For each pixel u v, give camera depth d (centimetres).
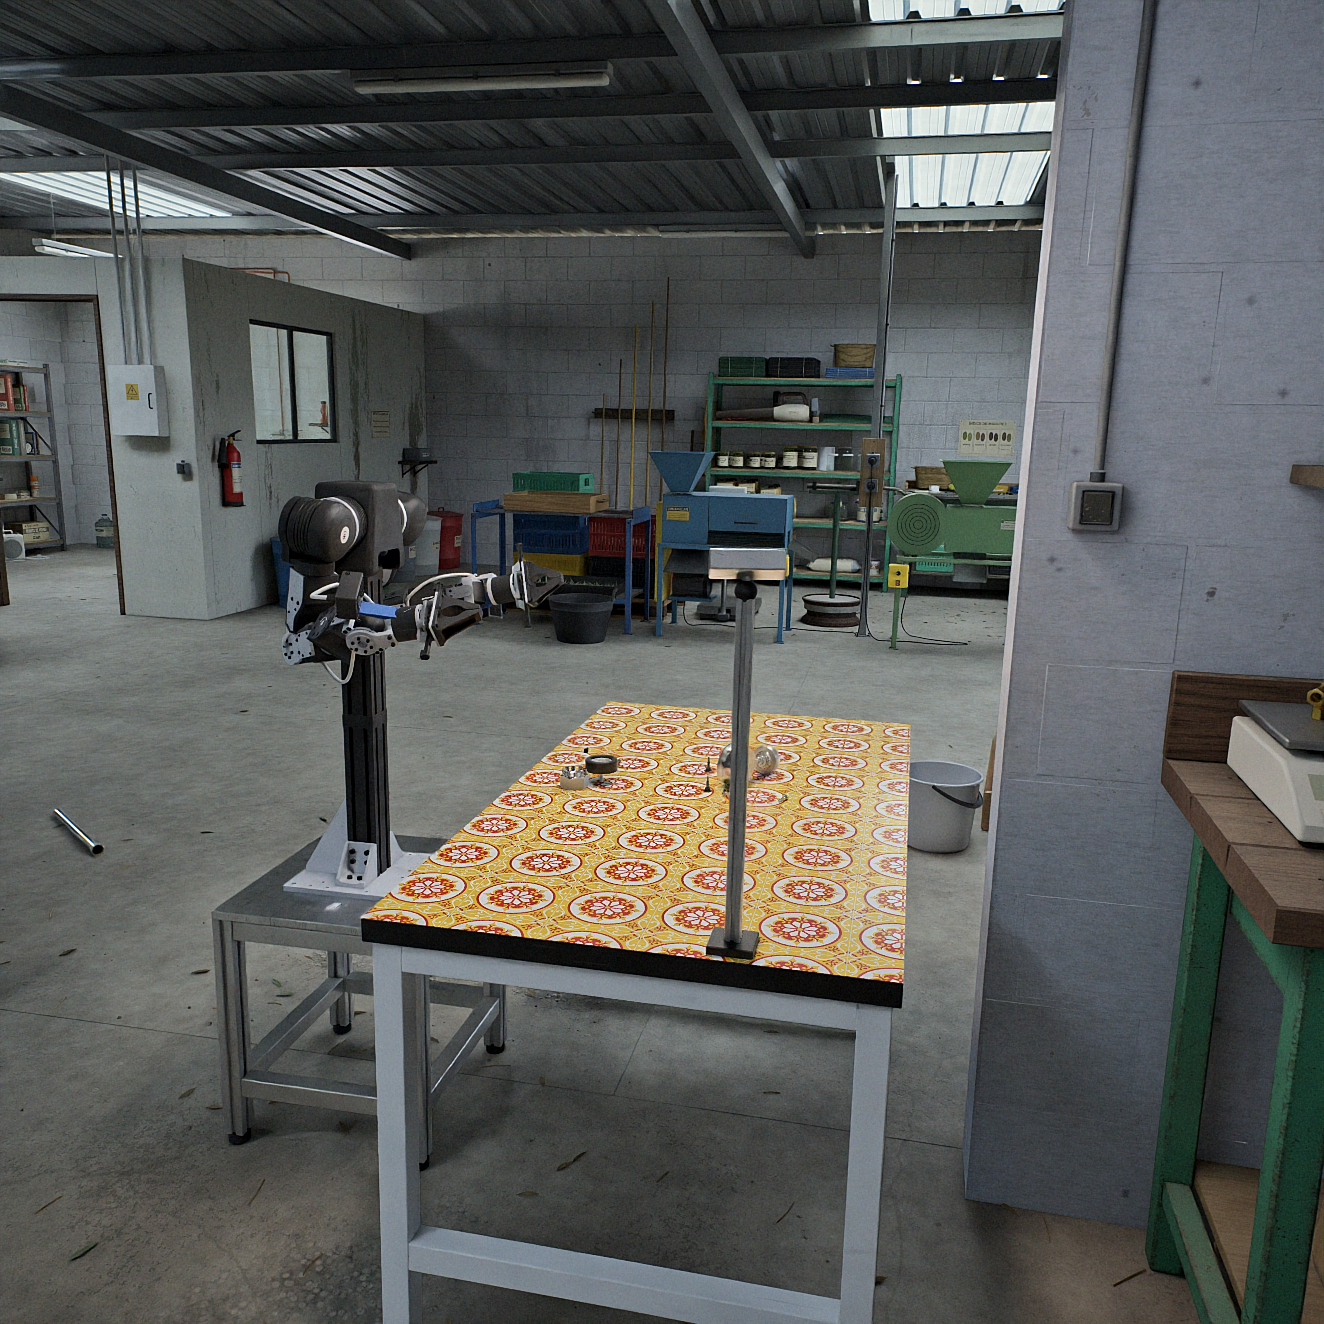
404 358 1022.3
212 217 993.1
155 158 700.3
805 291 979.2
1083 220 170.2
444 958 150.3
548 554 813.1
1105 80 166.0
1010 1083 200.1
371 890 215.2
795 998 140.7
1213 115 164.1
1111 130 167.1
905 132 664.3
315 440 887.0
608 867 169.3
